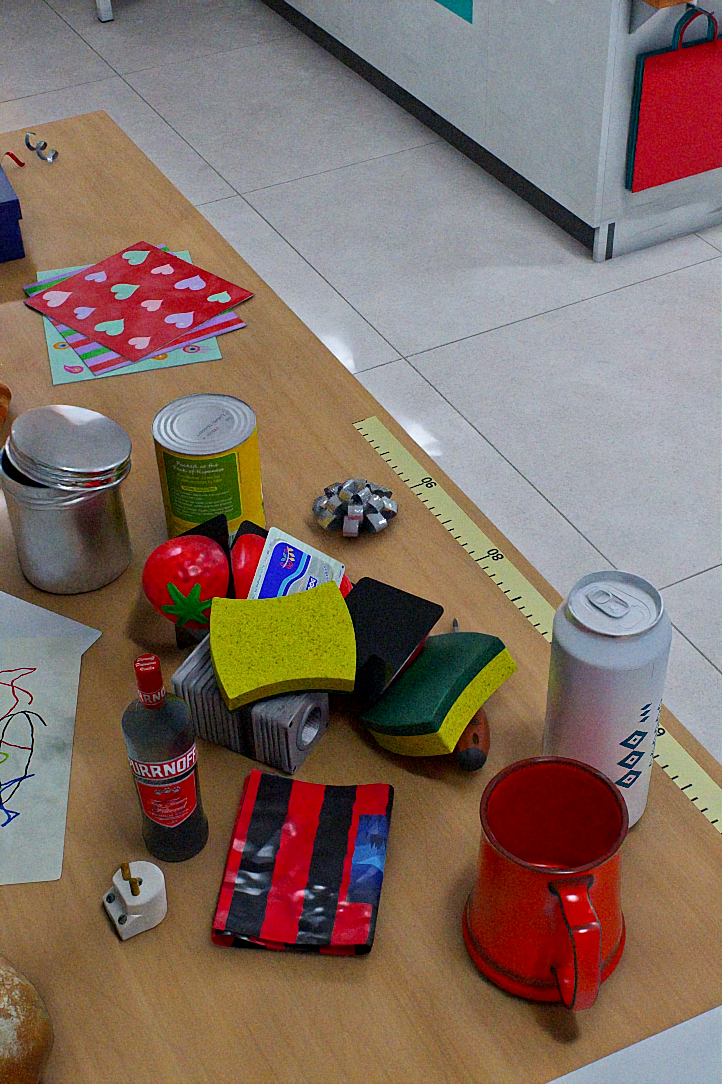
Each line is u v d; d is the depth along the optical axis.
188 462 1.038
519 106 3.207
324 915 0.842
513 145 3.283
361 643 0.964
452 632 1.035
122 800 0.928
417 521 1.128
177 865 0.888
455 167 3.528
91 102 3.866
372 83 3.895
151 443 1.213
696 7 2.893
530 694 0.987
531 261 3.182
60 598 1.073
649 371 2.852
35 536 1.040
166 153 3.626
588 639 0.795
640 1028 0.798
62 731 0.973
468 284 3.116
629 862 0.881
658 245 3.219
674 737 0.955
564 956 0.789
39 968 0.836
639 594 0.815
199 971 0.832
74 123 1.684
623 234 3.156
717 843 0.890
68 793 0.933
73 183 1.571
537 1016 0.805
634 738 0.834
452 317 3.019
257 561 0.992
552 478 2.606
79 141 1.648
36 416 1.044
